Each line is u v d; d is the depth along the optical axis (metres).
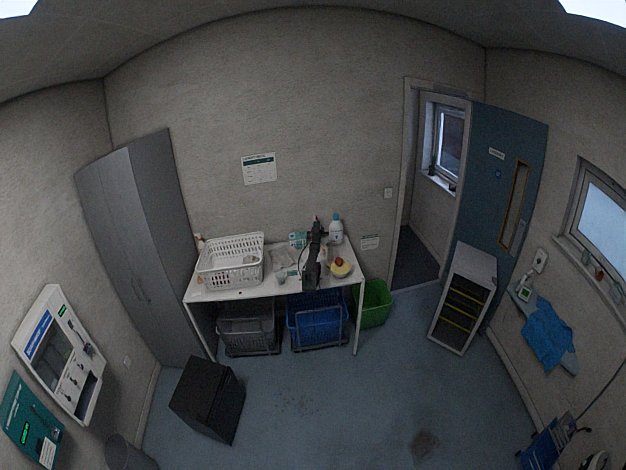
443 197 2.712
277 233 2.030
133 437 1.095
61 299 0.646
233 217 1.910
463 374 1.600
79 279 0.972
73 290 0.890
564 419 0.463
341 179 1.875
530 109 1.038
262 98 1.518
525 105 1.085
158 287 1.425
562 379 0.666
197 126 1.529
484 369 1.552
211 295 1.553
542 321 0.898
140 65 1.192
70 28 0.307
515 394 1.186
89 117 1.042
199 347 1.761
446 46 1.387
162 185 1.412
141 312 1.525
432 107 2.776
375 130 1.715
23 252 0.431
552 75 0.674
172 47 1.205
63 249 0.826
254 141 1.654
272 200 1.887
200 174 1.701
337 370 1.925
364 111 1.639
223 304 2.152
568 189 0.773
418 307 2.391
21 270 0.401
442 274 2.634
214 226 1.923
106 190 1.042
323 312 2.364
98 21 0.444
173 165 1.588
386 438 1.347
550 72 0.684
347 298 2.496
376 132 1.723
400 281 2.777
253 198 1.858
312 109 1.599
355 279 1.604
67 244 0.872
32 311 0.427
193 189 1.747
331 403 1.670
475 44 1.348
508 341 1.489
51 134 0.640
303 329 1.907
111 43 0.724
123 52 0.949
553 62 0.613
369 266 2.328
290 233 1.977
